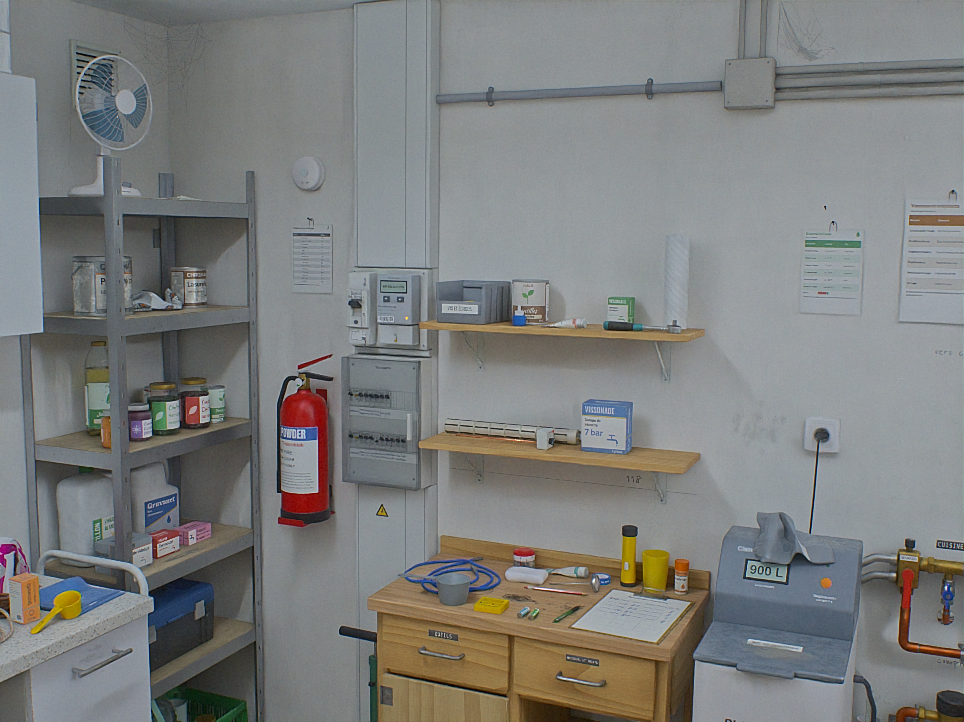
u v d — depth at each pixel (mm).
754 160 2599
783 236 2589
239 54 3191
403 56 2893
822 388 2589
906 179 2459
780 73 2528
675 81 2658
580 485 2880
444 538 3050
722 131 2623
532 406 2914
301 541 3285
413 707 2664
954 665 2526
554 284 2850
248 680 3433
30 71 2807
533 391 2908
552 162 2816
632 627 2468
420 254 2935
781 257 2597
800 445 2625
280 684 3380
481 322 2744
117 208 2658
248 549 3375
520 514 2964
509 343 2923
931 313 2462
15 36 2752
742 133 2604
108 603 2513
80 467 2931
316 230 3137
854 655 2466
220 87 3233
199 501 3438
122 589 2768
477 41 2868
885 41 2445
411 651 2648
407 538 3050
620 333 2581
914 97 2432
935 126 2420
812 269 2564
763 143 2585
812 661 2212
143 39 3200
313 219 3143
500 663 2547
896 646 2578
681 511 2770
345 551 3221
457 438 2894
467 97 2863
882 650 2593
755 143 2593
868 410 2549
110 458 2739
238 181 3241
